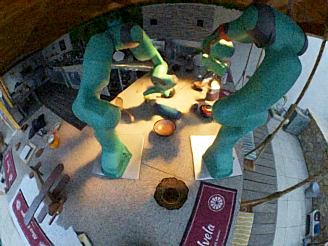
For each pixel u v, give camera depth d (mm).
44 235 209
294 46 132
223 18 1405
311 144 1226
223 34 340
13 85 2782
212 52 508
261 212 945
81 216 375
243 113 320
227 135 461
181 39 1987
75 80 2968
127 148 615
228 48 467
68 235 269
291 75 147
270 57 176
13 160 467
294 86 1482
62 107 2562
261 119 353
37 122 819
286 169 1299
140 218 417
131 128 805
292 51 129
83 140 718
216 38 387
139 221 406
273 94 210
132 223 396
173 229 383
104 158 528
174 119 867
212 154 561
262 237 685
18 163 470
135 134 768
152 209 451
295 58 125
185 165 616
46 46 3648
